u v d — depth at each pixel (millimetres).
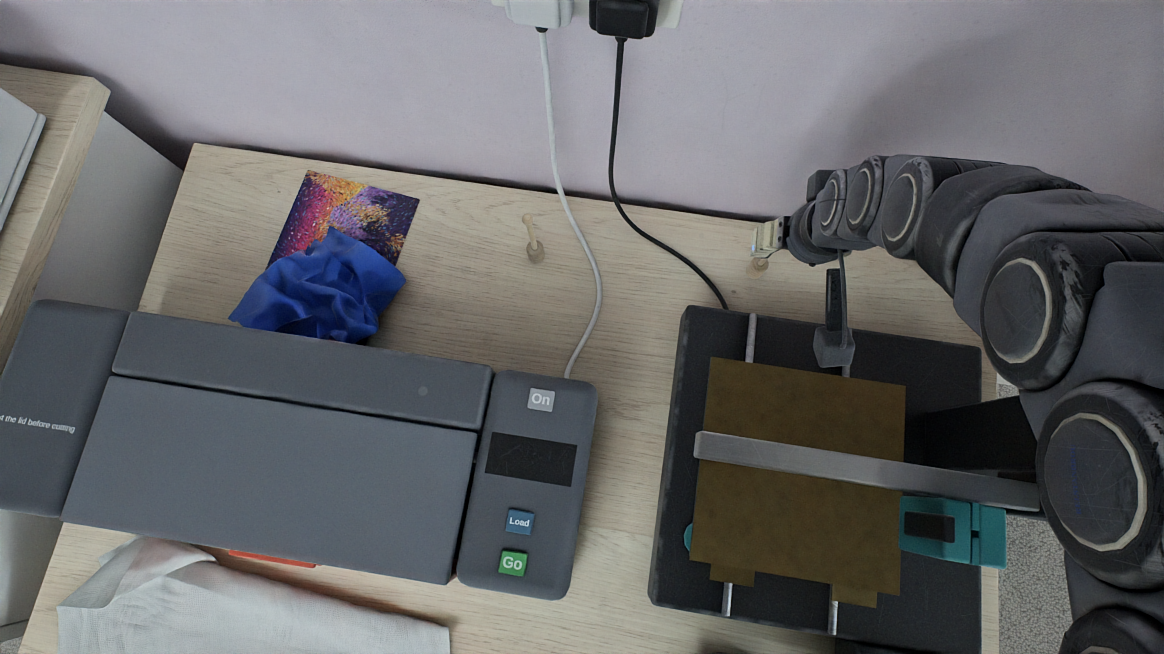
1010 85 480
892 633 578
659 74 531
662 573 592
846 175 375
